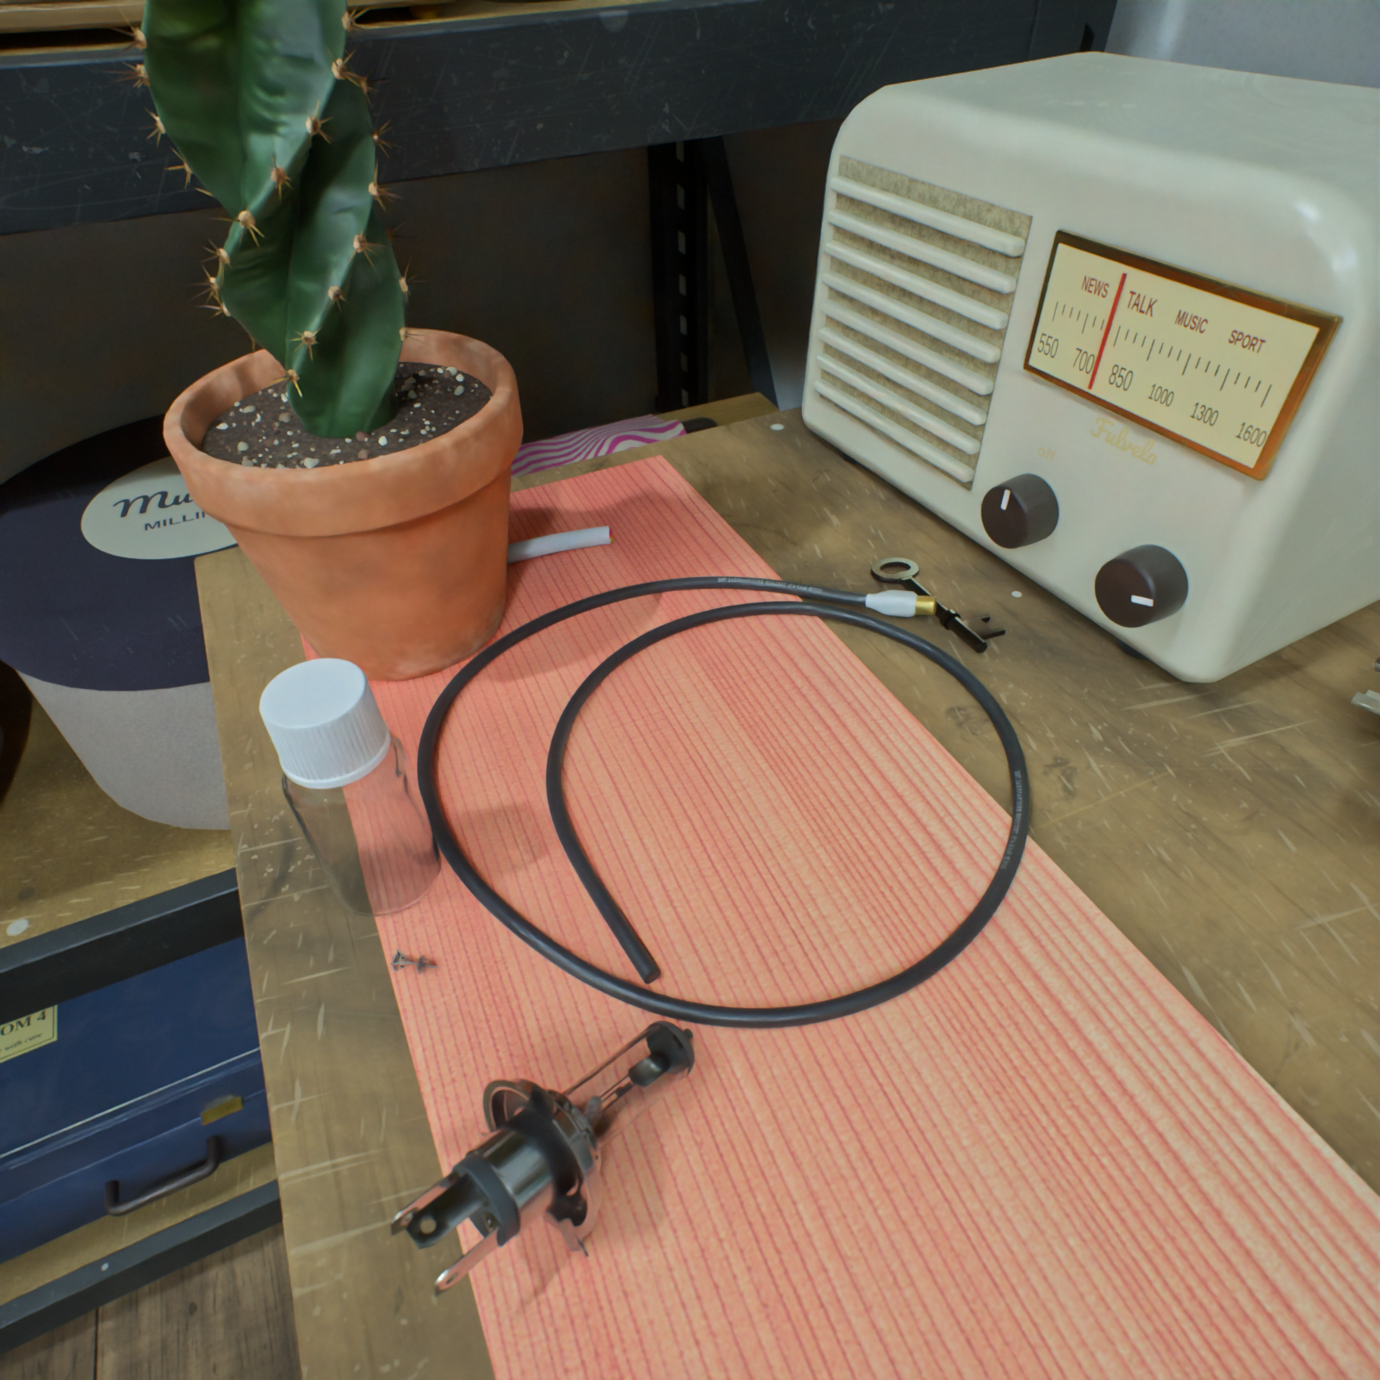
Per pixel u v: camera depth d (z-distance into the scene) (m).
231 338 1.000
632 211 1.096
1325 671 0.375
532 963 0.287
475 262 1.057
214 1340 0.984
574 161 1.034
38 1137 0.880
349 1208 0.238
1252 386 0.289
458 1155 0.245
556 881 0.309
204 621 0.427
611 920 0.291
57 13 0.384
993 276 0.360
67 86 0.370
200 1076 0.917
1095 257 0.320
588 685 0.373
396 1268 0.228
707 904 0.300
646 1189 0.237
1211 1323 0.212
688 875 0.309
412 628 0.362
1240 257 0.281
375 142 0.289
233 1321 0.996
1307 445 0.289
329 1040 0.272
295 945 0.297
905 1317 0.215
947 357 0.403
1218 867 0.306
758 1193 0.235
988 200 0.355
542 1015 0.274
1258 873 0.304
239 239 0.278
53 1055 0.940
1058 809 0.327
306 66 0.259
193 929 0.687
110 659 0.589
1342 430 0.288
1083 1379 0.205
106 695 0.621
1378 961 0.280
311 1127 0.254
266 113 0.263
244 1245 1.049
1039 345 0.354
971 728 0.358
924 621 0.408
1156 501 0.337
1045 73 0.393
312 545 0.320
